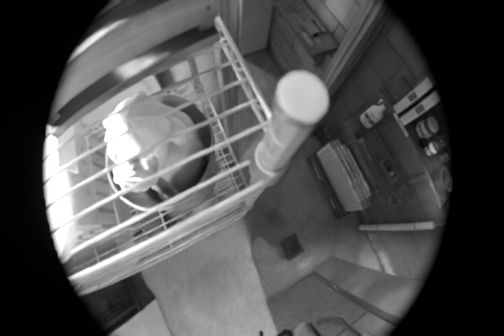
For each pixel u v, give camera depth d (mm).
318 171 1872
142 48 144
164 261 1702
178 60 178
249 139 2053
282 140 102
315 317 1095
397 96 892
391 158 1220
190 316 1597
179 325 1570
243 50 2244
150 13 125
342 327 885
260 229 1829
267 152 129
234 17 553
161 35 145
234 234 1803
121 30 121
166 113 164
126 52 138
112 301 1289
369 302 928
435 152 763
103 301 1188
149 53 168
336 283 1318
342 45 1124
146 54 167
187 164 367
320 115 80
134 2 187
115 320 1191
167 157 291
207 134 441
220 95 995
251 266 1741
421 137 821
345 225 1884
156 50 169
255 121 2111
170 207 324
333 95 1614
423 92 682
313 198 1935
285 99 81
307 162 2023
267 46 2356
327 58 1495
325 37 1324
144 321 1315
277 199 1910
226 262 1737
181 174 371
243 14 1792
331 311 1066
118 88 160
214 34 177
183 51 172
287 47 1961
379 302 876
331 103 1680
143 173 244
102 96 156
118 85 158
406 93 904
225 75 774
